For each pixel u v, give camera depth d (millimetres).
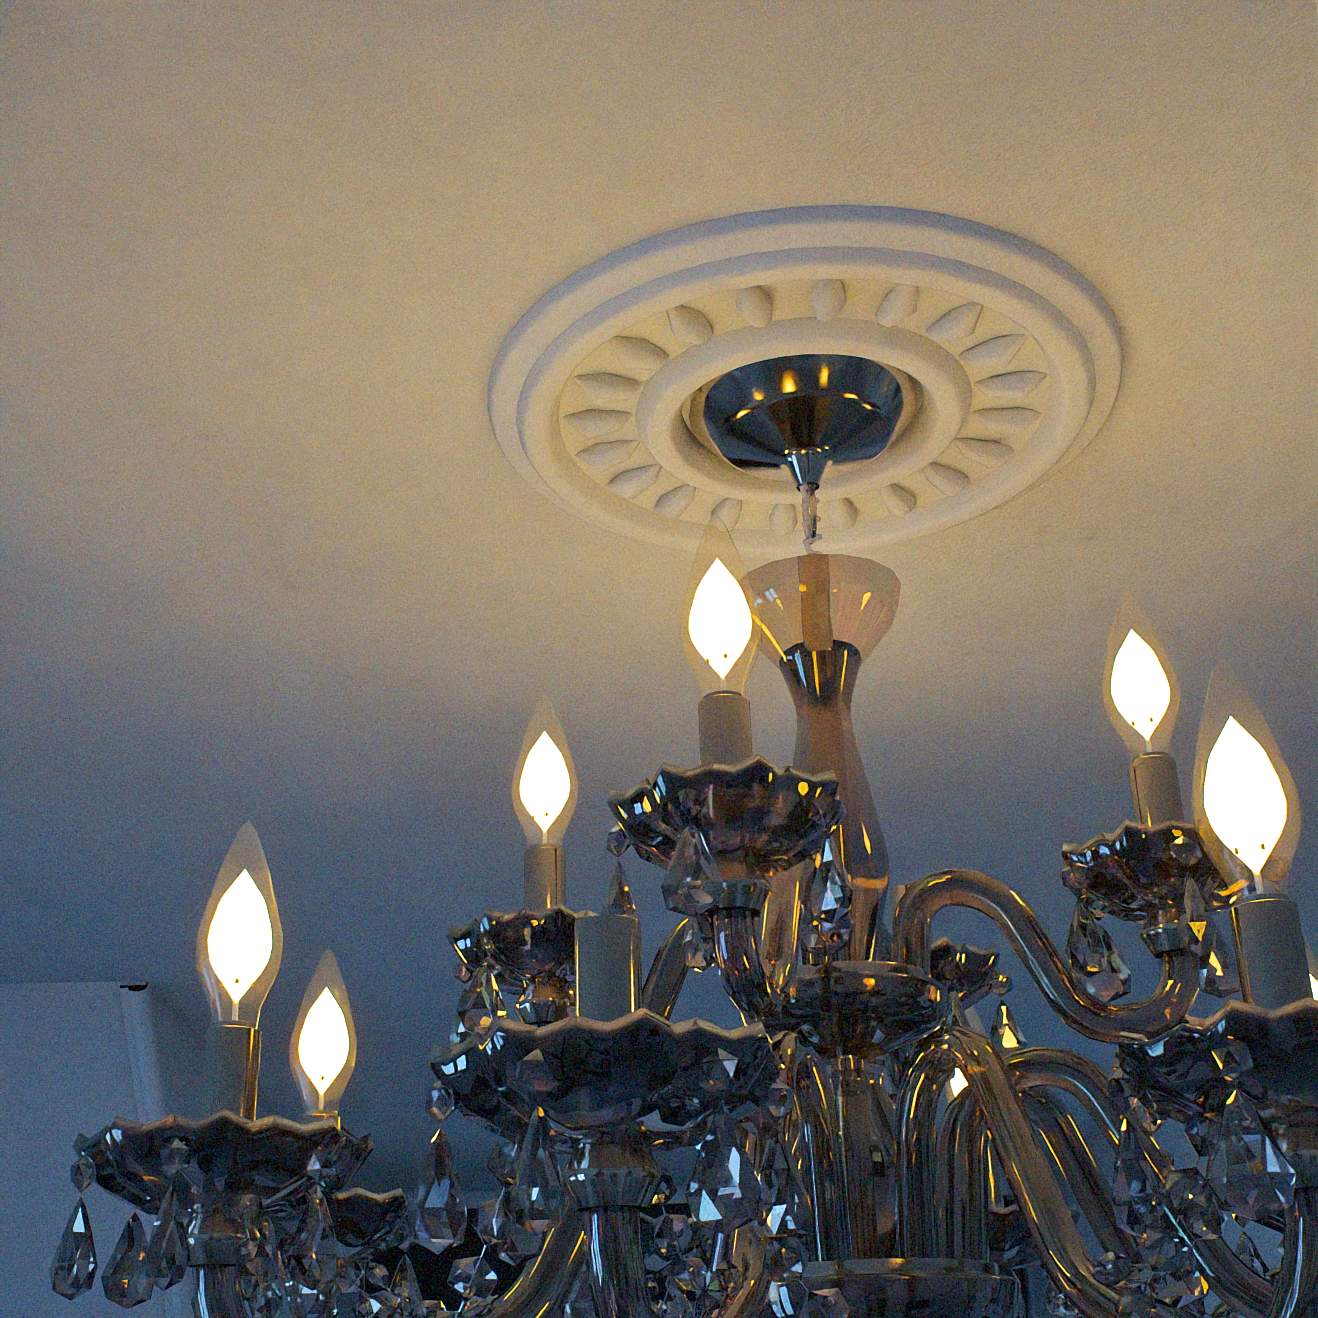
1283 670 1286
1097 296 844
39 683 1244
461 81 703
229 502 1012
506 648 1211
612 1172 515
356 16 669
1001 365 869
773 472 940
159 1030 2113
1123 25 685
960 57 698
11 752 1365
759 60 696
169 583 1105
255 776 1430
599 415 916
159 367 883
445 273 818
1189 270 833
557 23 675
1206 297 853
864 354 861
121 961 1964
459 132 730
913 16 677
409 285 826
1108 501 1041
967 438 956
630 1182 516
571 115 722
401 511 1027
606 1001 539
